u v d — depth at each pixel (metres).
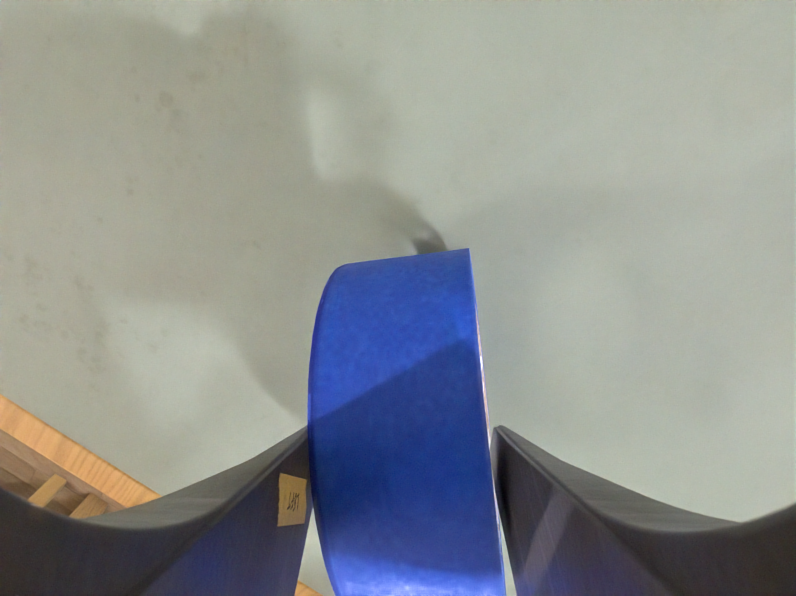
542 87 0.185
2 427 0.279
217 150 0.207
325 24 0.185
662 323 0.214
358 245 0.216
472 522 0.117
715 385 0.222
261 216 0.216
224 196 0.214
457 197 0.204
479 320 0.223
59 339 0.252
